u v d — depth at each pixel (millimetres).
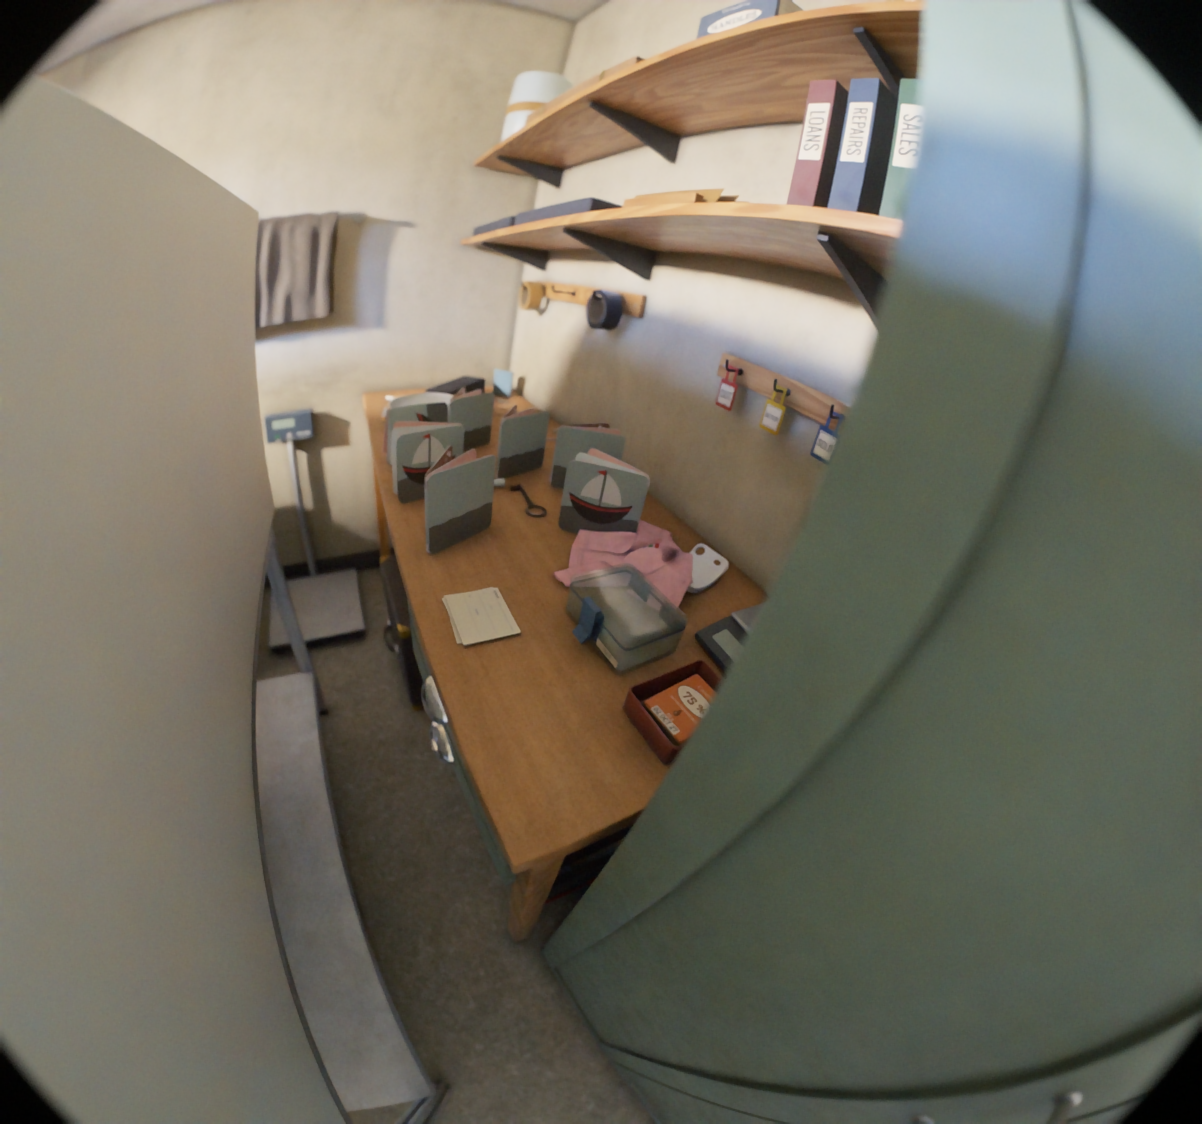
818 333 611
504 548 787
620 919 368
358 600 1702
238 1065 92
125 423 210
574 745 491
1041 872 72
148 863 144
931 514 108
